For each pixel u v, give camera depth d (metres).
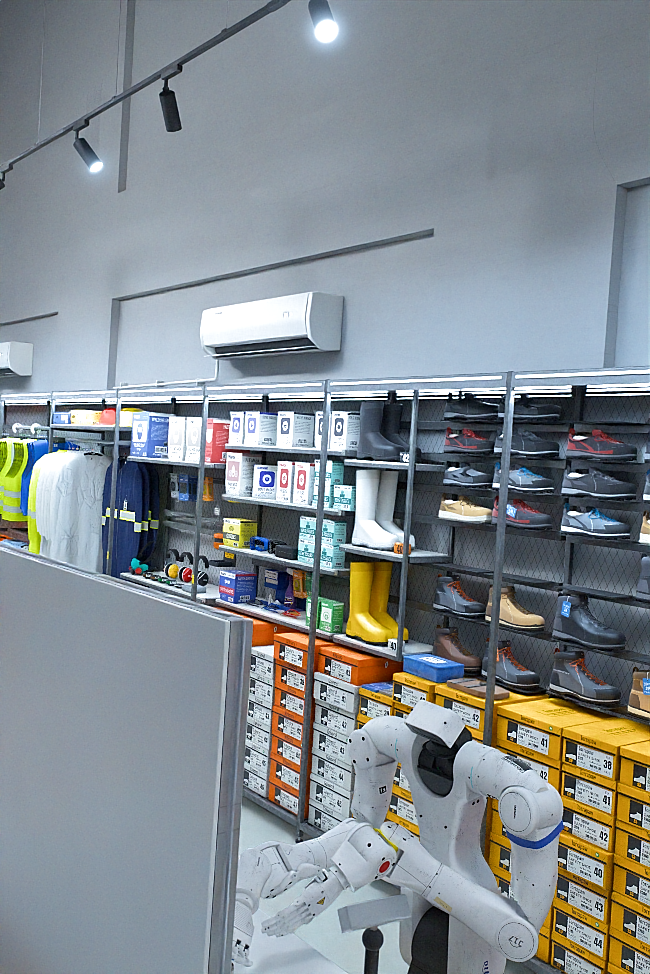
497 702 3.760
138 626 1.144
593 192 3.963
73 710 1.275
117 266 7.601
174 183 6.887
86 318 8.049
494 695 3.788
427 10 4.918
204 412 5.505
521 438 3.976
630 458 3.586
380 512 4.664
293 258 5.665
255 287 6.113
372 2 5.276
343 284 5.386
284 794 4.808
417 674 4.118
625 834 3.244
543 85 4.198
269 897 2.129
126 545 6.690
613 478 3.658
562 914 3.429
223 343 5.994
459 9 4.633
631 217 3.894
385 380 4.238
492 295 4.386
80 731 1.256
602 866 3.279
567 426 3.923
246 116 6.273
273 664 4.921
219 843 1.006
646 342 3.815
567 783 3.434
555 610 4.034
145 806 1.113
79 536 7.013
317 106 5.648
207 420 5.677
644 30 3.804
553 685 3.787
